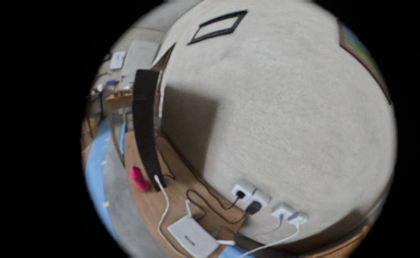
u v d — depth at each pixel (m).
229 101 0.282
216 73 0.276
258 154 0.281
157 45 0.691
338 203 0.150
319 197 0.199
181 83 0.392
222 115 0.309
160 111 0.648
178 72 0.393
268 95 0.222
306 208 0.230
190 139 0.442
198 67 0.309
